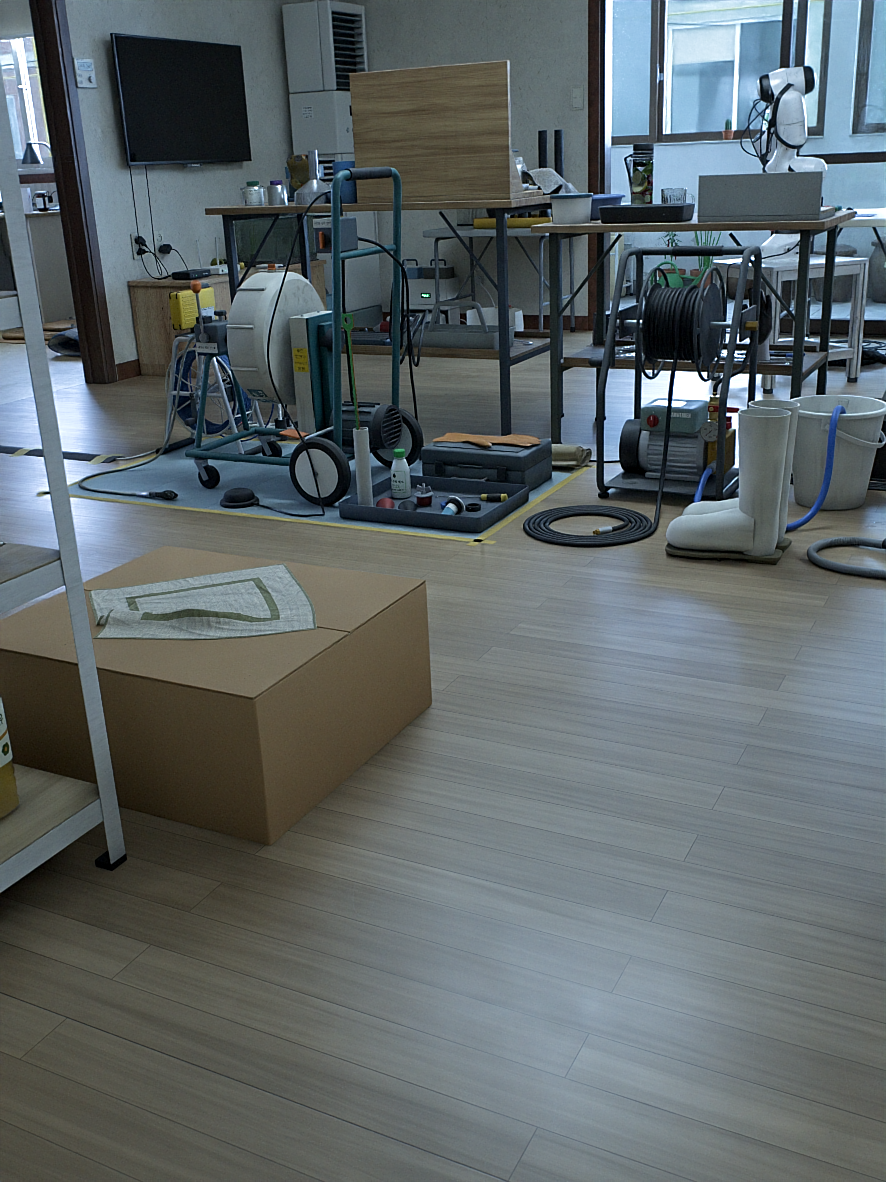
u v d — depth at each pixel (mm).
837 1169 1133
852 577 2668
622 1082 1251
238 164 6225
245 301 3397
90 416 4822
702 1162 1148
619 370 5313
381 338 4243
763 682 2167
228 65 5933
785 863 1619
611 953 1453
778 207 3375
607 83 6112
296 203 4071
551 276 3771
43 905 1599
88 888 1633
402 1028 1343
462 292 6822
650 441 3357
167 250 5718
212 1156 1180
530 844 1690
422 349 4073
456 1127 1202
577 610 2547
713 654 2296
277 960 1467
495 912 1542
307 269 4694
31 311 1414
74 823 1592
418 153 3782
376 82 3767
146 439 4362
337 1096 1249
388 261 6972
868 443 3050
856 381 4818
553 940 1482
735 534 2765
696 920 1508
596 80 6082
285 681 1695
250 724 1651
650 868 1621
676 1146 1168
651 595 2614
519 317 6208
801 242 3397
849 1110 1202
